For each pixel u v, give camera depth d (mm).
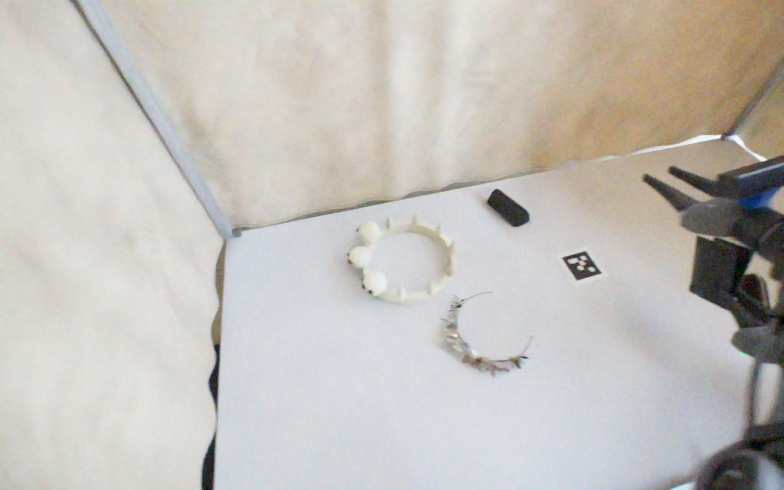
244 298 838
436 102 823
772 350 542
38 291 366
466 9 689
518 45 765
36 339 357
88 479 390
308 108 763
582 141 1041
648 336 760
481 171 1025
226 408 694
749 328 570
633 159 1091
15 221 370
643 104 972
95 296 463
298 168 871
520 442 648
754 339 555
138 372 493
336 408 691
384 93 771
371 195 997
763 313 607
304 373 732
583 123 988
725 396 685
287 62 684
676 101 1002
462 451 642
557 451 638
